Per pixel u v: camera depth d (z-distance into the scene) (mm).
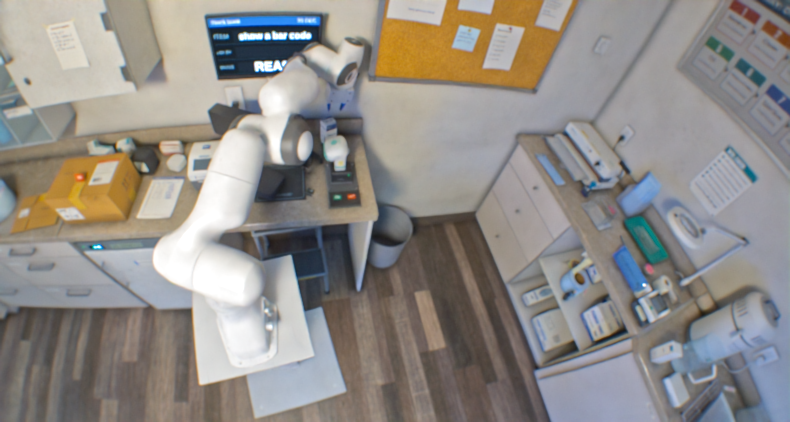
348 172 1162
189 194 1030
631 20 1184
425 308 1855
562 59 1325
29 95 583
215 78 1026
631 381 959
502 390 1584
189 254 501
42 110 702
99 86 678
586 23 1175
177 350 1379
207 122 1166
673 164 1267
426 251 2130
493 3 1033
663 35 1202
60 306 1201
